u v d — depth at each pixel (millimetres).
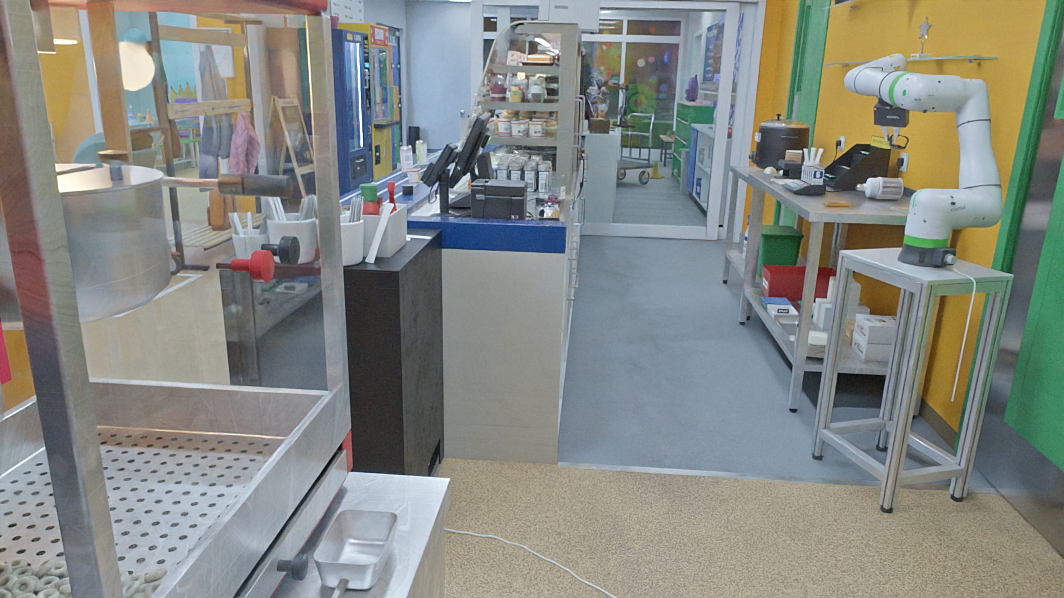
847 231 4505
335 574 784
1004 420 2759
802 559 2361
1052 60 2571
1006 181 2798
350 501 959
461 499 2645
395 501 962
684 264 6090
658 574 2272
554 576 2251
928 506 2677
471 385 2834
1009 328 2752
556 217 2799
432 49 13539
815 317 3938
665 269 5915
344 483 1001
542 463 2905
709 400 3516
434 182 2800
